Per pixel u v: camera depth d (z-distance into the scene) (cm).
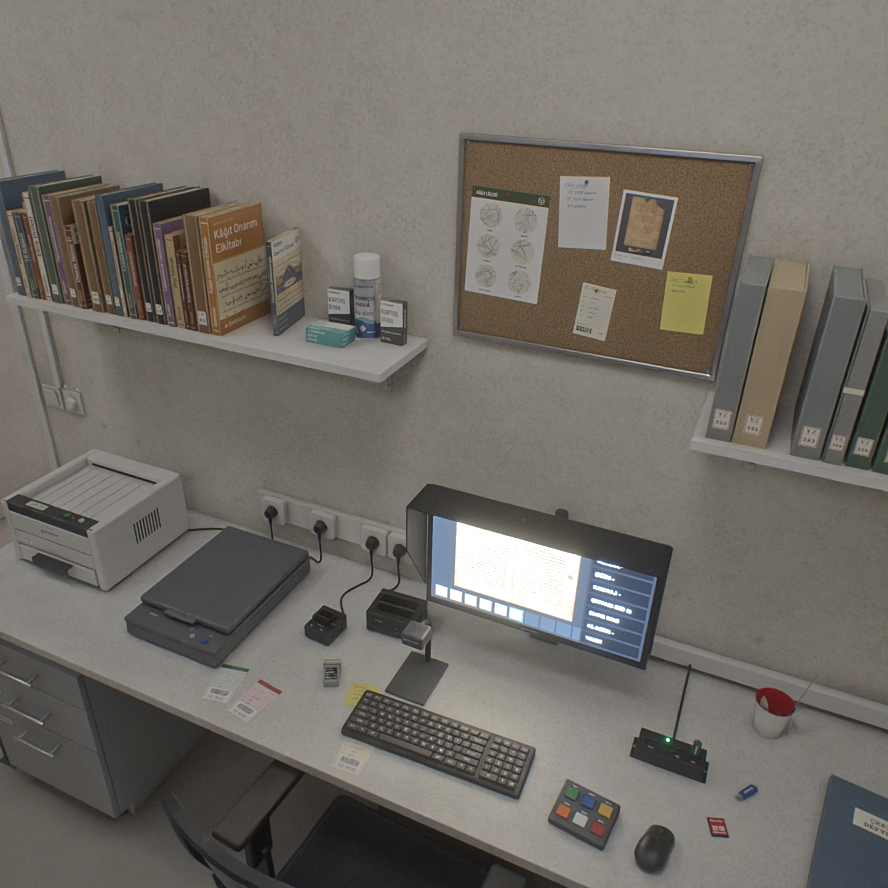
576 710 186.9
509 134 161.8
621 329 168.6
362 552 234.7
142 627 201.8
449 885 175.9
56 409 268.4
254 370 221.2
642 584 167.7
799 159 141.5
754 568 181.2
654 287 161.6
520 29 152.1
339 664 195.5
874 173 137.6
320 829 187.6
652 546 161.2
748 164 144.3
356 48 167.7
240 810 168.0
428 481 211.7
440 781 168.3
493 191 167.3
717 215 150.4
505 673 197.2
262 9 173.0
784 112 139.4
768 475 170.0
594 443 184.8
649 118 149.2
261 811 167.9
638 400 175.3
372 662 199.5
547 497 197.3
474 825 159.2
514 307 177.1
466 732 177.6
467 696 190.1
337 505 230.5
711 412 144.8
